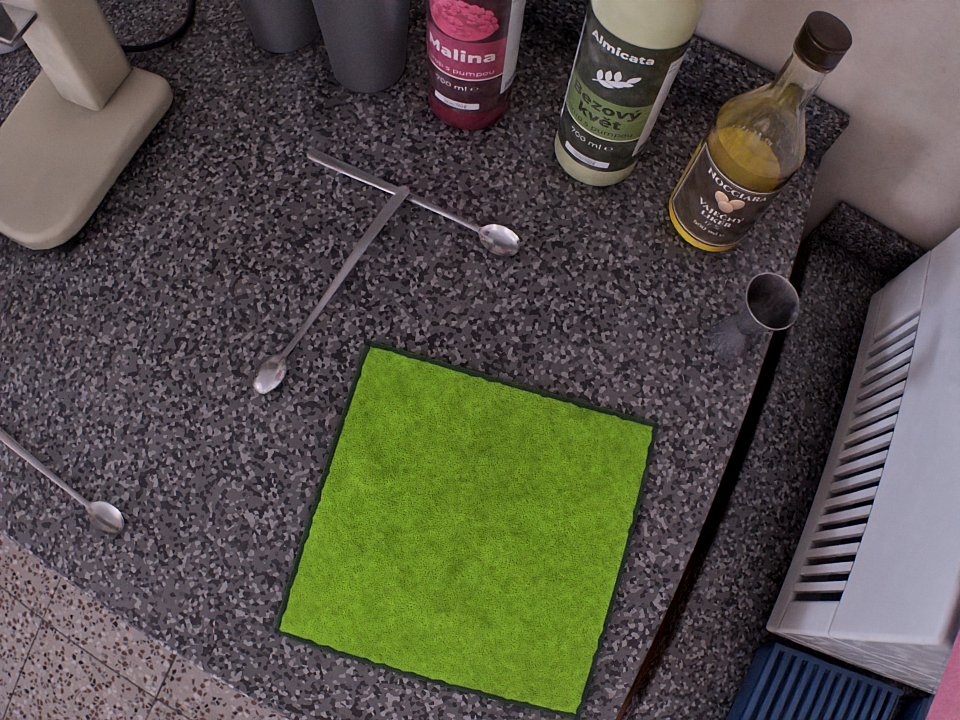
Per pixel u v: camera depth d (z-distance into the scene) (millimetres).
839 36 373
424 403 563
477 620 519
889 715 579
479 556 532
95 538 525
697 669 624
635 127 532
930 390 497
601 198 620
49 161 580
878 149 610
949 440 440
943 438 449
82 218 579
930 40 466
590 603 524
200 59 653
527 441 557
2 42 452
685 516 546
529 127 638
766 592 645
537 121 640
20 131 590
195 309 581
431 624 517
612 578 530
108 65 569
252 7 586
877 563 467
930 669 442
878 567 463
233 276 590
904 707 602
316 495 541
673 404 571
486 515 541
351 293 588
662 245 610
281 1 579
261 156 622
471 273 596
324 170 619
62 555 519
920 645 372
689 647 630
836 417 696
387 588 523
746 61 601
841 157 649
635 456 556
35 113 596
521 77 654
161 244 596
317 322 581
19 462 538
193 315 579
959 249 525
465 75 555
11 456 539
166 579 519
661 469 556
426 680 505
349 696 501
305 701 498
